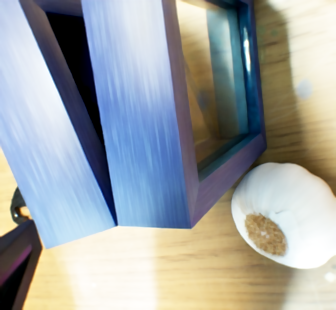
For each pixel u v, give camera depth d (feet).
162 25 0.356
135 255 0.922
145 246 0.904
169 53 0.362
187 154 0.389
